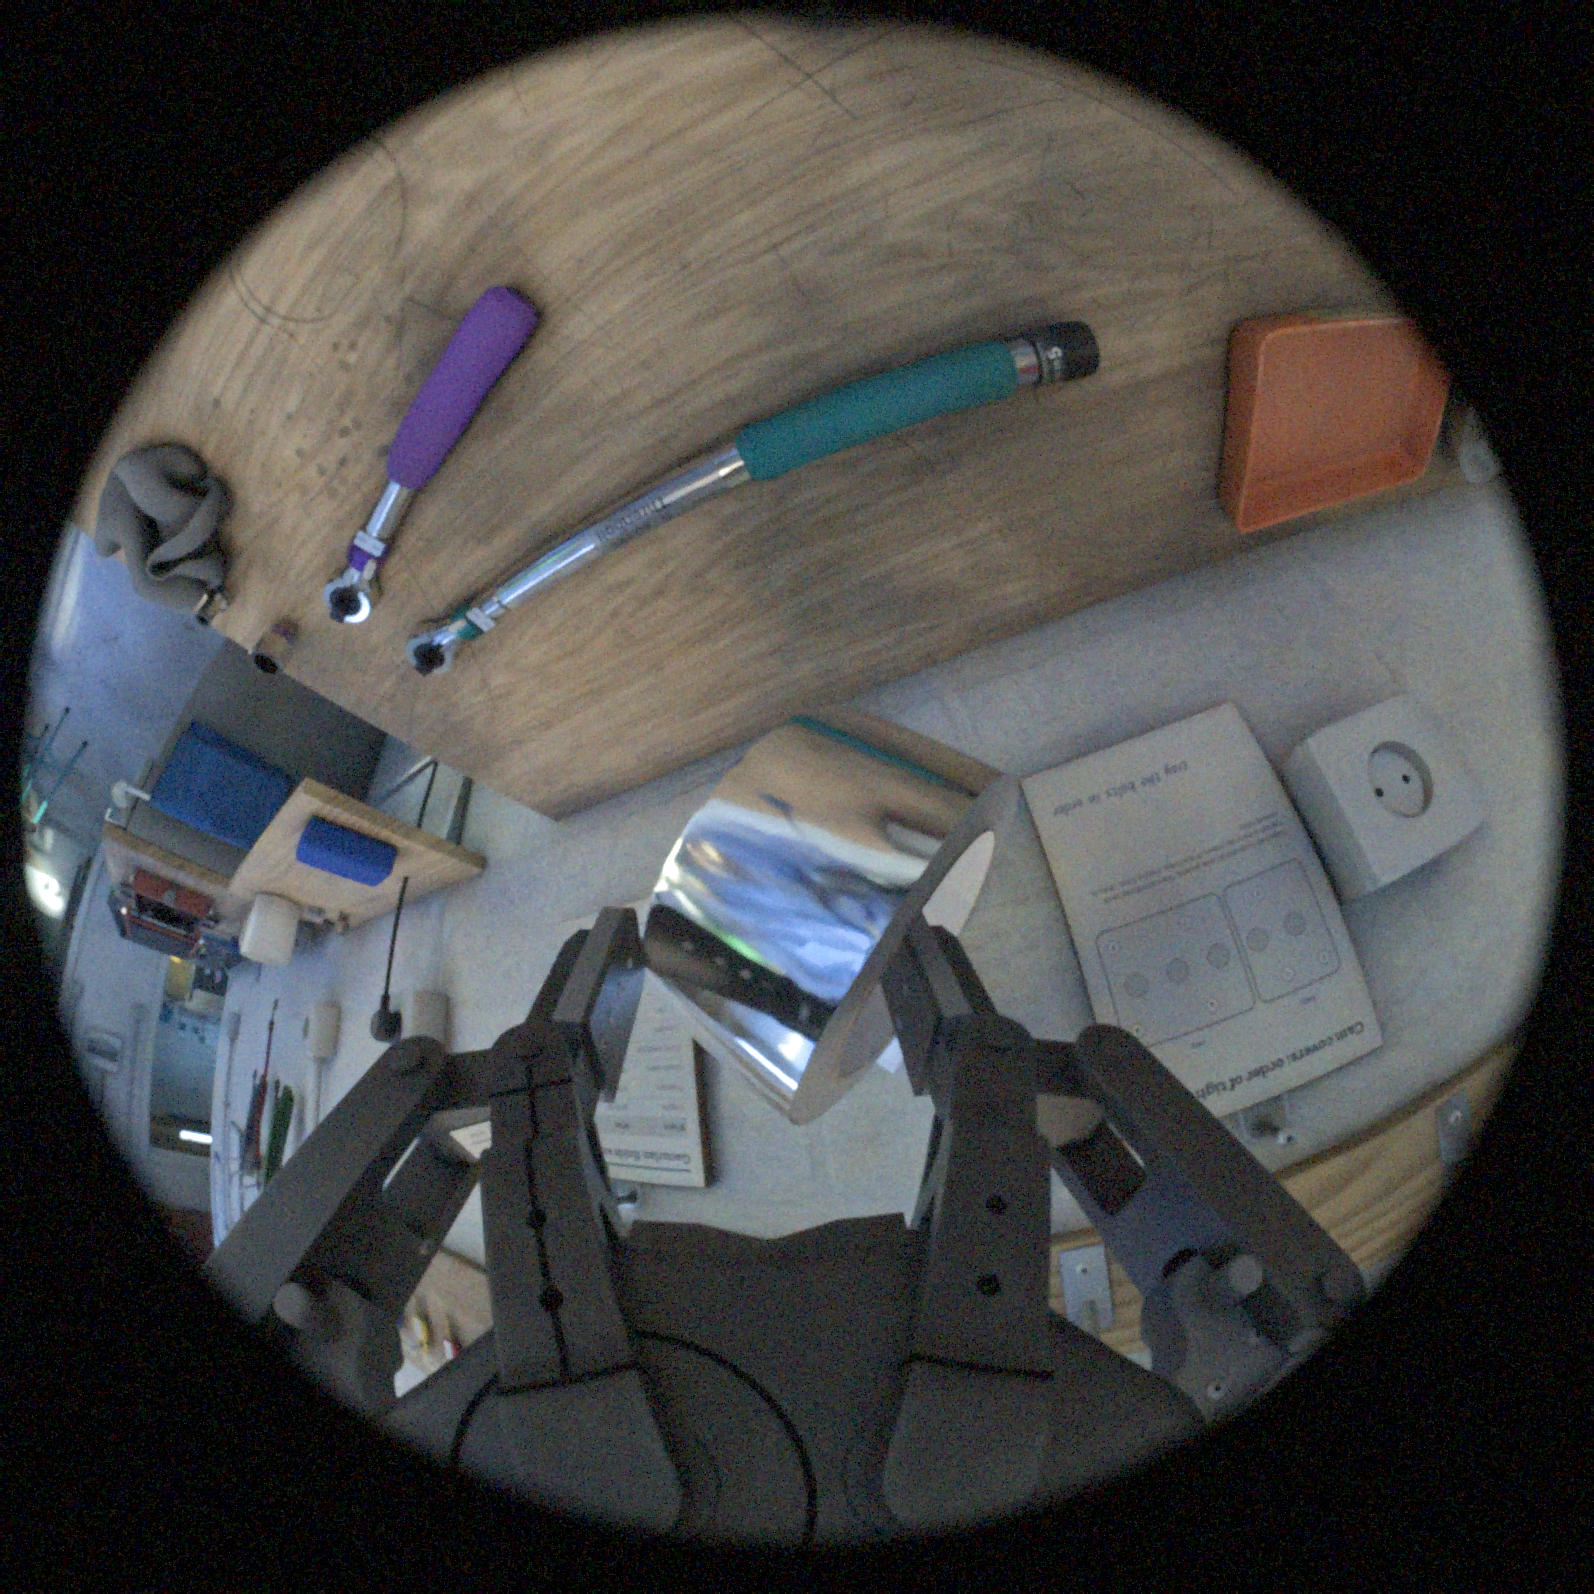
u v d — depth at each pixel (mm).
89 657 778
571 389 169
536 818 502
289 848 418
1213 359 159
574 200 104
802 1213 233
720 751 416
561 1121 53
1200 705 253
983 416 200
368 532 183
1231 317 138
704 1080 298
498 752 372
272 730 693
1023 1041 68
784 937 91
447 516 204
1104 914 228
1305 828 197
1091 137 83
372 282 104
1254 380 145
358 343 122
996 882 273
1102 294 143
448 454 178
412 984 502
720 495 209
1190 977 194
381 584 225
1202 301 135
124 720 1062
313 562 199
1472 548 163
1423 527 193
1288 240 92
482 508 206
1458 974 119
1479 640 153
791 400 189
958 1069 64
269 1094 658
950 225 125
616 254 126
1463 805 121
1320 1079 146
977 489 235
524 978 412
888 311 157
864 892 88
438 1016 434
